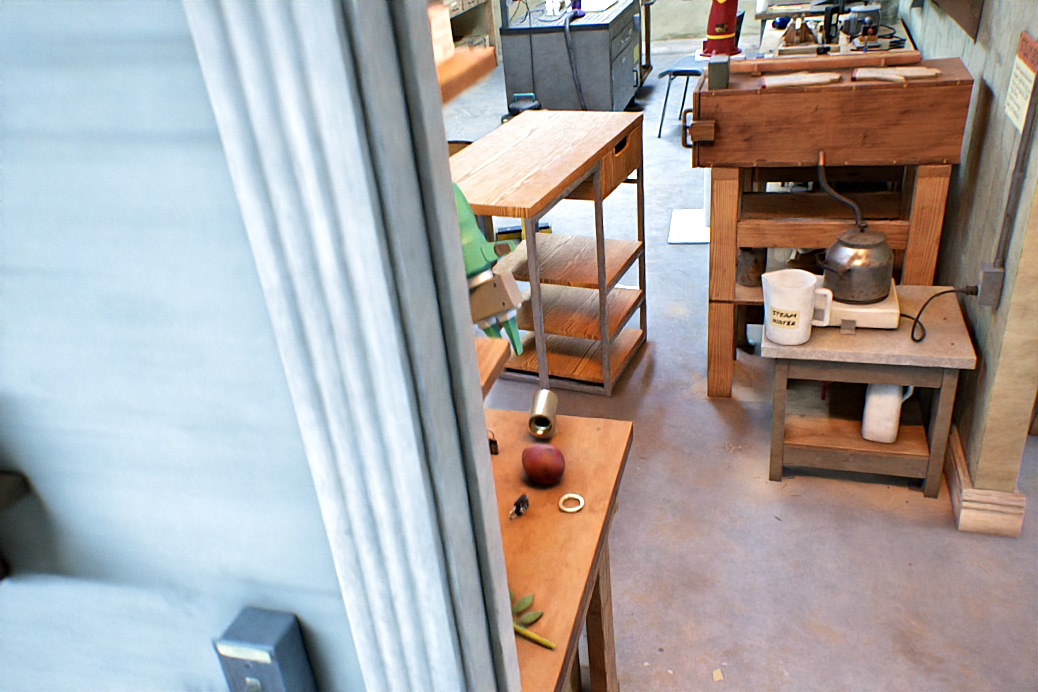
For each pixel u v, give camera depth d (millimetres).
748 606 2330
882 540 2505
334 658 774
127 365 664
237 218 567
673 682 2139
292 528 704
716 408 3173
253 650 727
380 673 738
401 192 538
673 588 2410
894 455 2609
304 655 774
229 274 592
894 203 2995
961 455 2599
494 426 1643
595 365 3405
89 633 864
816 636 2225
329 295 559
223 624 796
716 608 2333
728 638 2242
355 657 764
